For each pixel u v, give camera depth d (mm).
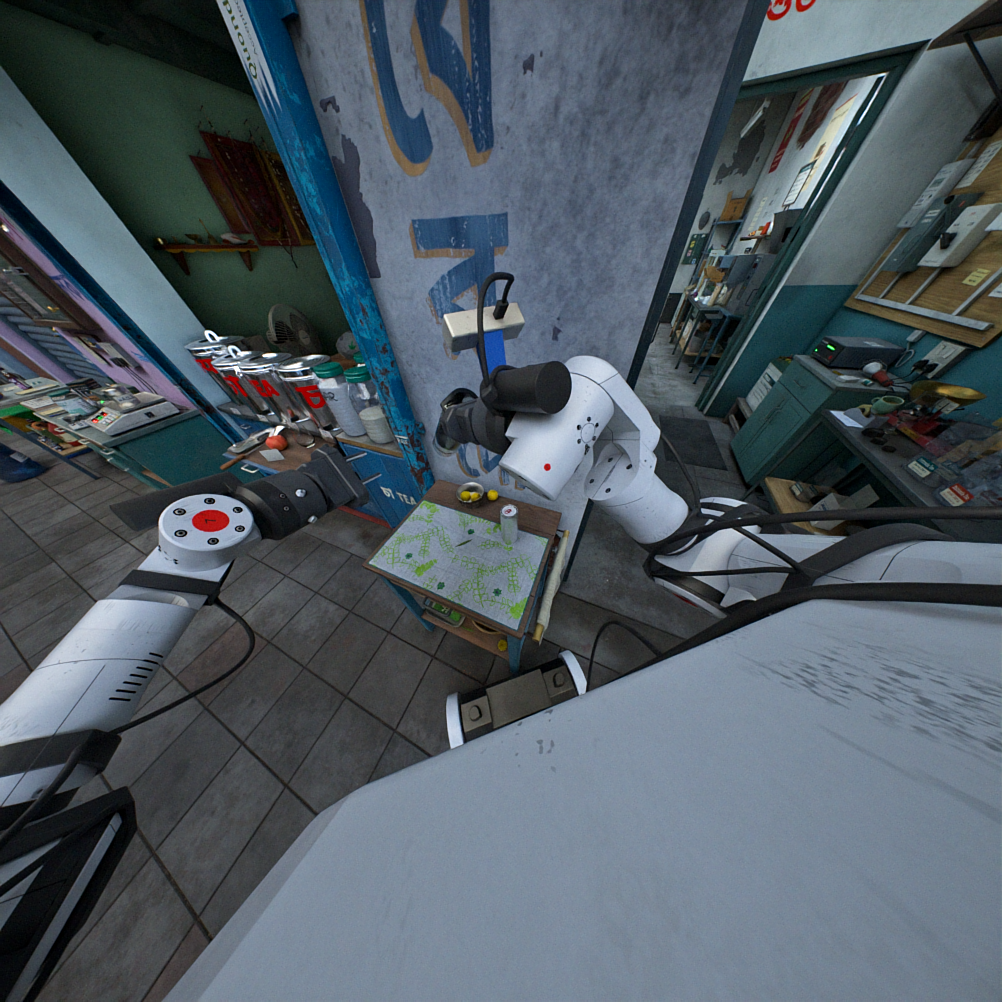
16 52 1018
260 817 893
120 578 1630
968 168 1340
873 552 165
